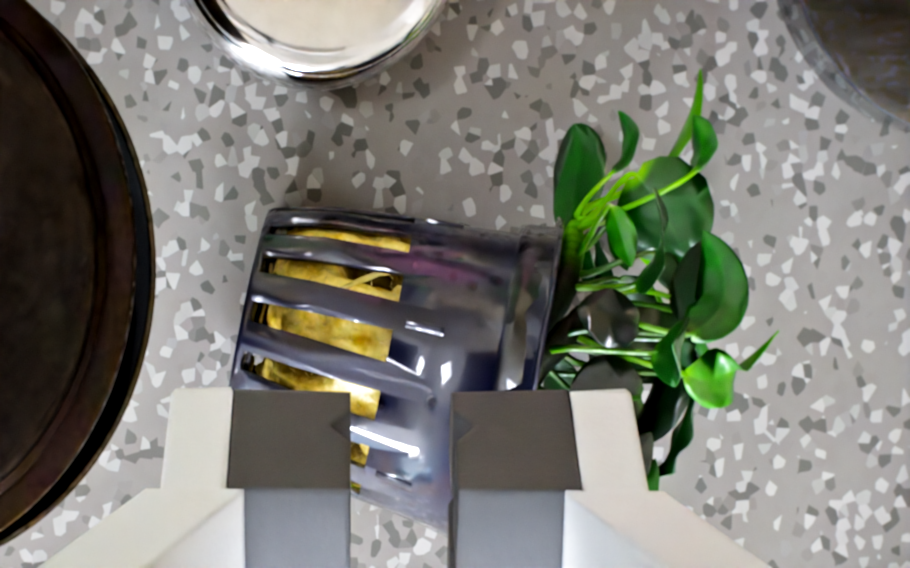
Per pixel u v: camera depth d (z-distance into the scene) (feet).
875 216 1.617
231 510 0.654
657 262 1.448
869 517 1.635
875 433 1.631
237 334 1.560
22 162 1.253
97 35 1.530
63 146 1.254
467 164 1.573
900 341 1.628
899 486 1.637
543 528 0.663
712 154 1.490
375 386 1.433
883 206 1.618
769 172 1.604
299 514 0.662
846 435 1.628
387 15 1.496
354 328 1.441
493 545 0.666
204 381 1.560
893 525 1.639
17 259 1.254
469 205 1.576
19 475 1.273
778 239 1.609
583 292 1.592
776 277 1.611
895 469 1.635
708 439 1.614
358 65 1.498
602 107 1.583
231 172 1.551
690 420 1.481
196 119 1.544
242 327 1.447
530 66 1.573
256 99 1.549
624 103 1.585
